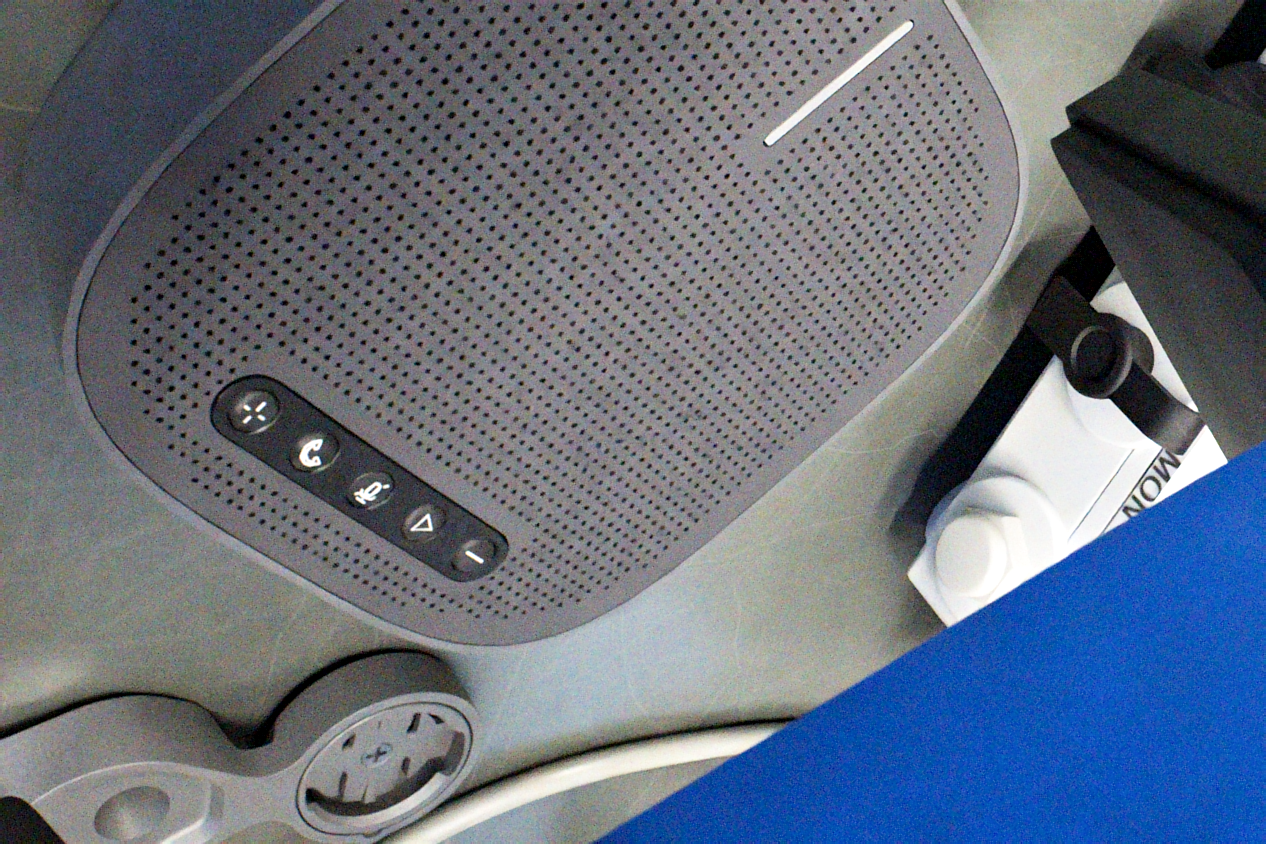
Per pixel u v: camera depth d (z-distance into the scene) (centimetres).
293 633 25.4
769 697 35.2
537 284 20.8
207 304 17.7
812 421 25.9
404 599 22.3
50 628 22.0
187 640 23.9
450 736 28.3
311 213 18.0
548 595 24.2
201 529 19.3
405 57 17.7
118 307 16.9
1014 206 26.0
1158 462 30.4
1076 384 29.9
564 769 31.4
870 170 23.6
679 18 19.9
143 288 17.0
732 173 21.9
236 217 17.3
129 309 17.0
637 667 31.7
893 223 24.5
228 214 17.3
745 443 25.1
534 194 20.0
